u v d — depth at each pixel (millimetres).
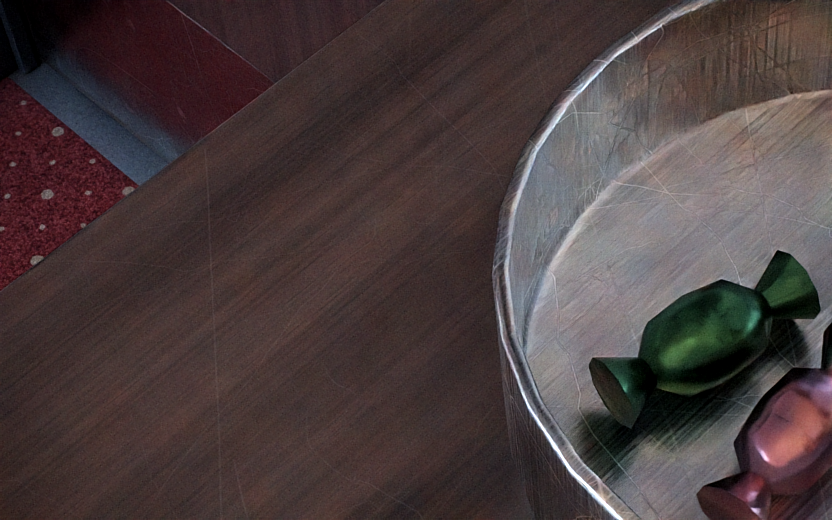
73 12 1779
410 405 380
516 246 359
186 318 396
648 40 380
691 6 381
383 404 380
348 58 432
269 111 425
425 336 388
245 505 370
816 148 402
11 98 1915
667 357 360
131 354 392
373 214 407
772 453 346
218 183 415
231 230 408
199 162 419
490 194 407
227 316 395
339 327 391
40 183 1850
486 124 418
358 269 399
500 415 377
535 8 436
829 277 384
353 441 376
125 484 375
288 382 385
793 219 392
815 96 410
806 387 351
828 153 401
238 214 410
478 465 371
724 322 360
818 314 379
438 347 387
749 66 401
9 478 377
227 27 1550
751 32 393
